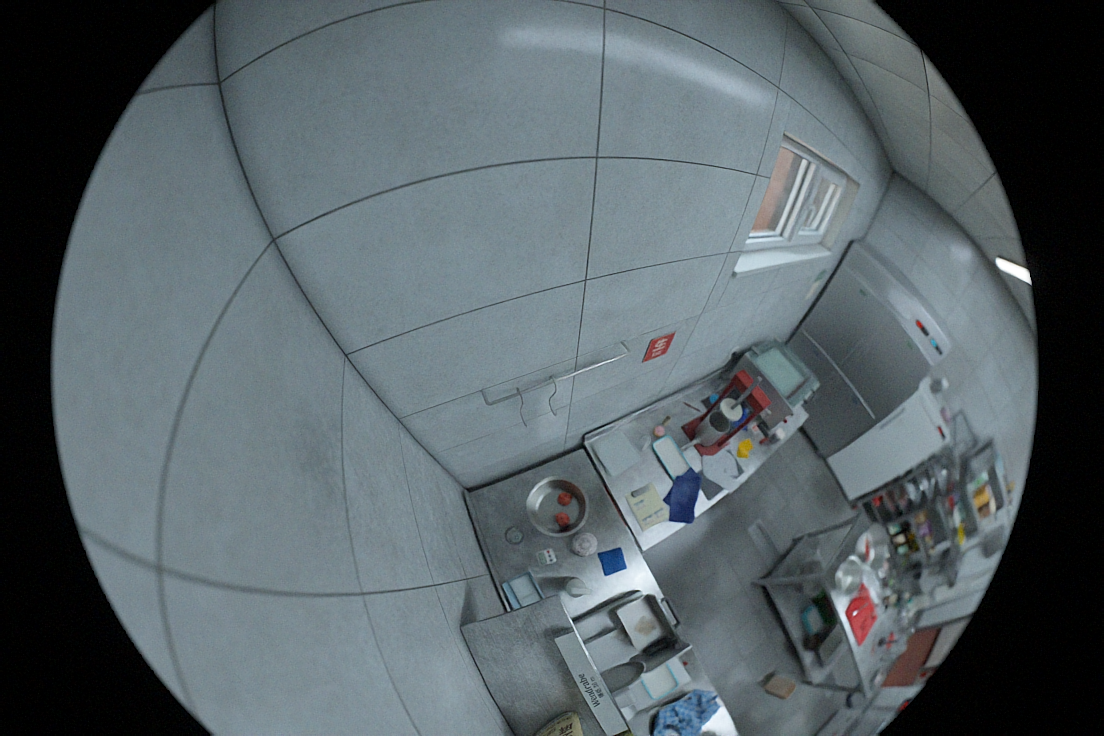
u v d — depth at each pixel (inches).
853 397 63.69
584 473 56.34
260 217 10.19
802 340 81.73
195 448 4.54
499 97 12.00
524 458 55.87
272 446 9.13
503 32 8.57
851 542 36.86
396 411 29.45
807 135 19.08
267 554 6.04
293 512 8.82
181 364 4.55
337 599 8.46
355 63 6.98
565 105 13.59
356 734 2.99
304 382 13.69
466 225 18.04
